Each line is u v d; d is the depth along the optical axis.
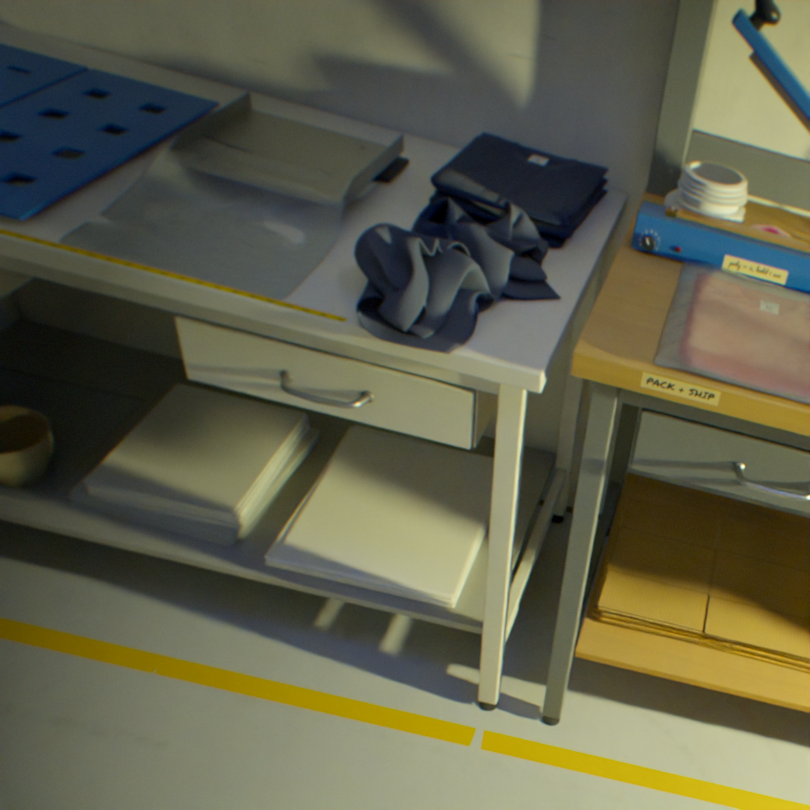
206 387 2.135
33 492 1.794
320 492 1.931
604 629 1.866
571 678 2.018
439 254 1.292
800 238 1.697
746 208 1.744
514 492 1.477
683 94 1.566
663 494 2.223
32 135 1.413
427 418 1.400
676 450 1.383
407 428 1.419
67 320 2.188
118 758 1.660
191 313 1.325
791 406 1.267
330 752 1.761
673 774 1.896
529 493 2.117
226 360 1.372
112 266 1.246
